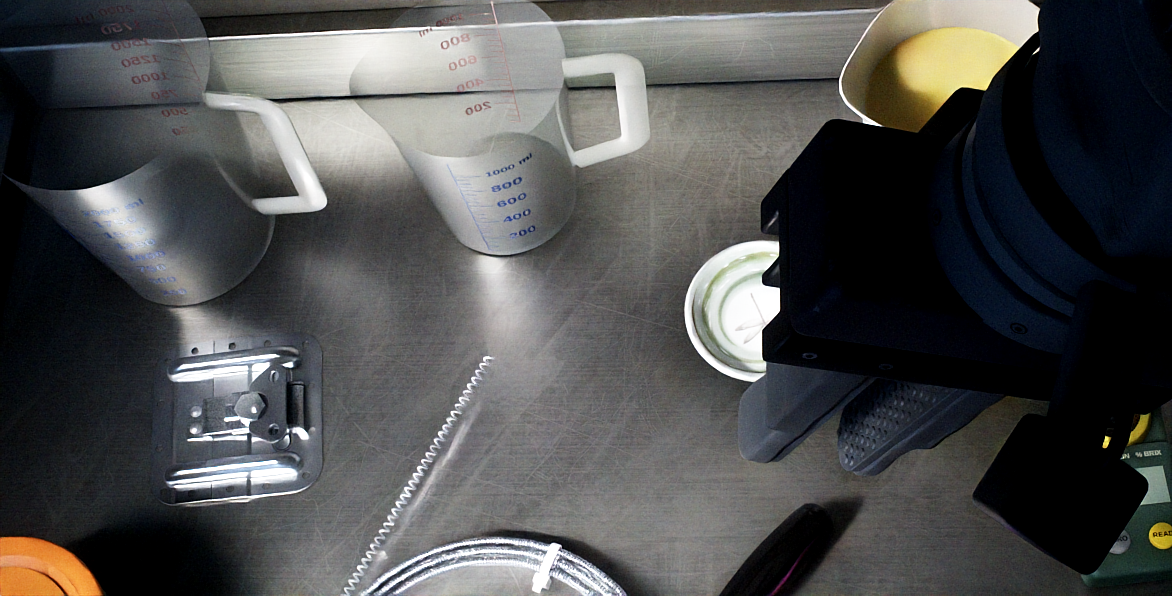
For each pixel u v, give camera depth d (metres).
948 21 1.034
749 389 0.540
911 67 1.031
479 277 1.133
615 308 1.110
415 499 1.071
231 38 1.146
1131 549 0.969
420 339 1.119
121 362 1.140
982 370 0.434
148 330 1.148
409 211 1.161
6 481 1.113
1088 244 0.367
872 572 1.014
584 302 1.115
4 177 1.221
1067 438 0.343
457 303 1.126
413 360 1.113
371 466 1.085
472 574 1.045
